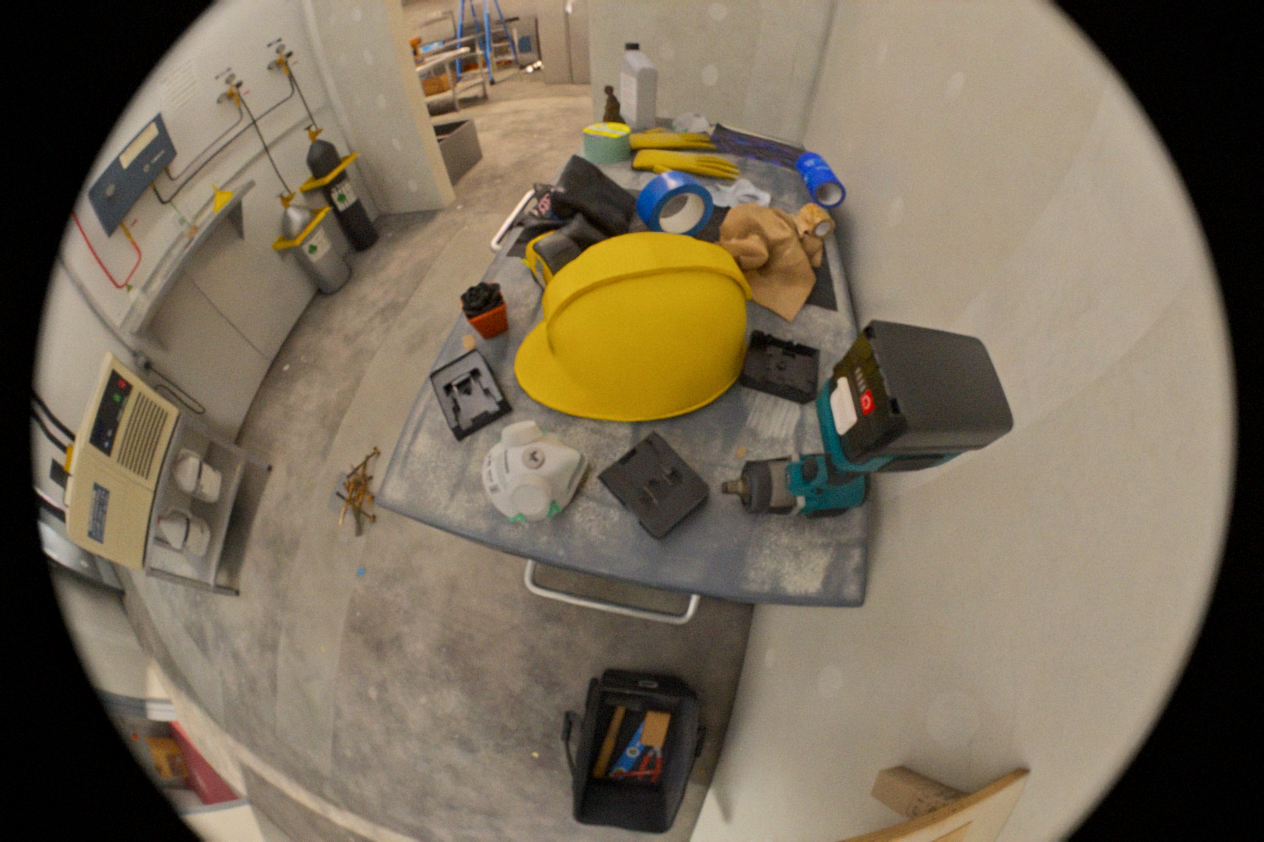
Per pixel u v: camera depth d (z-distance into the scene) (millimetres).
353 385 1303
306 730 686
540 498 363
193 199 527
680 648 948
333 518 1068
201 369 901
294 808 437
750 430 445
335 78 873
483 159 2115
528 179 1931
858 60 543
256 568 943
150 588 703
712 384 437
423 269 1586
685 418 451
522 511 365
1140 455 84
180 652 617
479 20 3260
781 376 456
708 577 373
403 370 1330
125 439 348
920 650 314
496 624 964
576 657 933
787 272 542
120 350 371
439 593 992
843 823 244
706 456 431
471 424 430
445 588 1000
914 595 368
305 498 1091
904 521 440
